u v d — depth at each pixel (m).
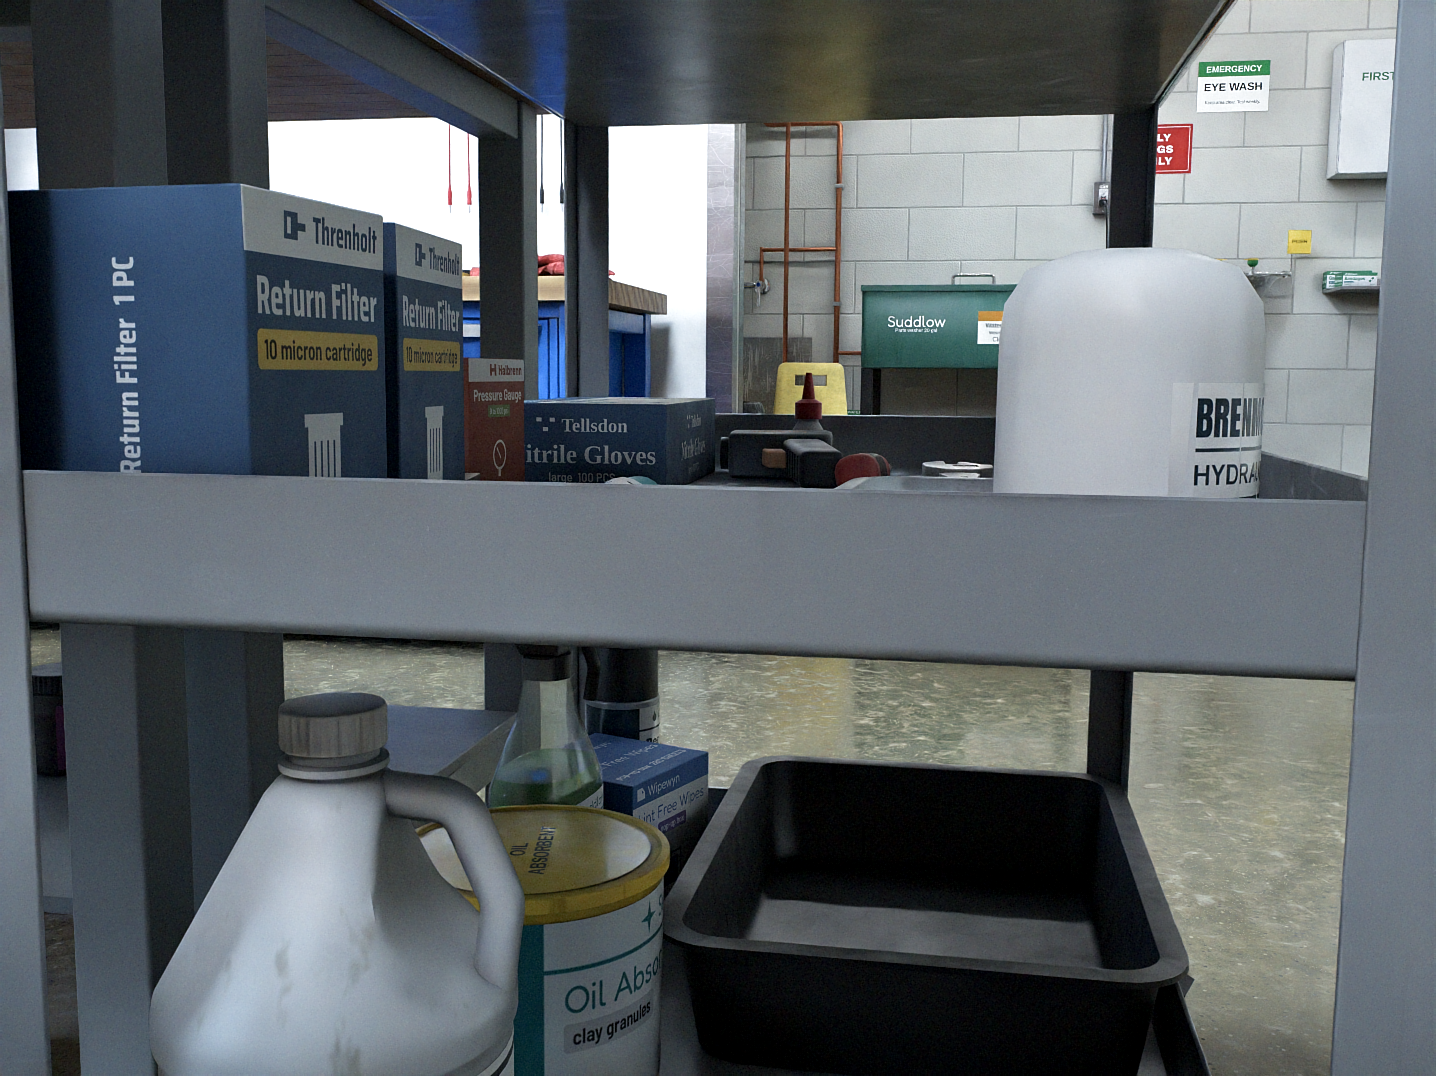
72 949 1.358
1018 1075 0.828
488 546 0.449
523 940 0.758
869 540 0.426
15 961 0.497
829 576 0.430
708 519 0.435
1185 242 5.101
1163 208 5.102
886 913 1.104
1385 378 0.391
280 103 1.438
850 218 5.314
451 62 1.227
